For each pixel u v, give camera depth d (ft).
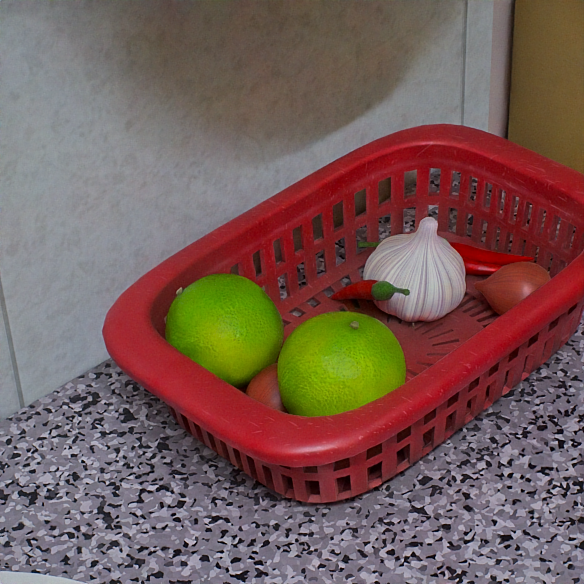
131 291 1.847
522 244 2.093
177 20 1.859
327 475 1.718
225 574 1.708
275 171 2.104
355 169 2.058
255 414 1.665
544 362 1.980
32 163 1.796
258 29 1.963
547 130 2.389
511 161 2.050
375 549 1.731
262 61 1.993
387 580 1.694
